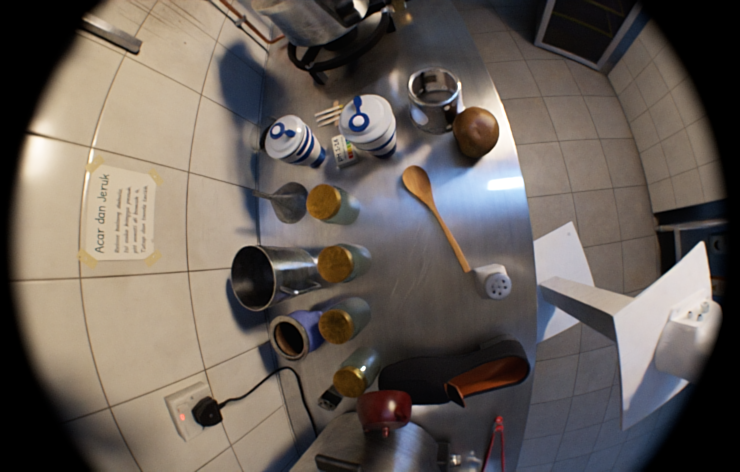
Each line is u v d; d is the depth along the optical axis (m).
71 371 0.122
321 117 0.502
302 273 0.434
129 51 0.204
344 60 0.419
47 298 0.117
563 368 0.890
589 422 0.764
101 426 0.129
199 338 0.352
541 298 0.963
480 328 0.375
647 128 0.622
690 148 0.368
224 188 0.462
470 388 0.333
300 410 0.499
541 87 0.968
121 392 0.183
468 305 0.385
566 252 0.925
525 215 0.356
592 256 0.877
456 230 0.398
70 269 0.156
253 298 0.413
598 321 0.477
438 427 0.385
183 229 0.358
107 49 0.162
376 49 0.462
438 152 0.412
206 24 0.357
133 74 0.227
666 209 0.605
